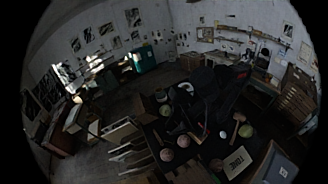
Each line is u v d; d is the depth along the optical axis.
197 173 0.330
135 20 2.453
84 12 1.137
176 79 2.772
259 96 1.268
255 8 0.583
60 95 1.887
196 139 0.484
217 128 0.531
